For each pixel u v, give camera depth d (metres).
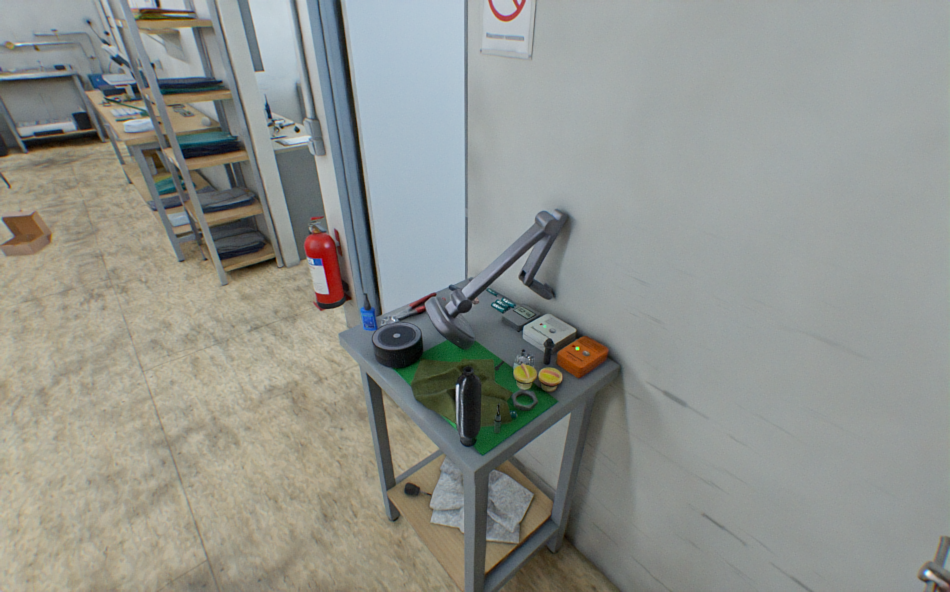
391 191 2.125
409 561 1.531
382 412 1.337
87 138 6.382
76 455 1.891
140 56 2.263
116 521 1.650
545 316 1.185
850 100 0.603
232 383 2.251
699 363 0.925
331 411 2.096
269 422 2.040
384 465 1.458
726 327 0.852
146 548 1.568
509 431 0.909
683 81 0.753
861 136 0.607
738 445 0.925
